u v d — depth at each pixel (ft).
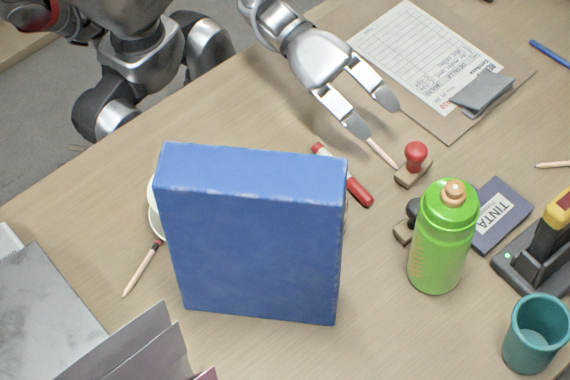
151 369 2.384
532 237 3.870
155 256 3.943
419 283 3.771
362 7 4.626
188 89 4.392
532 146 4.193
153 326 2.201
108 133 4.727
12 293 3.632
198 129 4.270
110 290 3.867
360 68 3.895
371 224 3.999
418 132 4.239
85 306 3.599
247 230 3.146
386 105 3.947
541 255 3.613
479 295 3.822
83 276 3.902
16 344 3.522
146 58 4.662
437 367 3.669
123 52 4.666
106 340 2.093
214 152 3.033
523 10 4.630
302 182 2.967
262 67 4.450
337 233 3.080
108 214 4.052
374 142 4.194
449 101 4.310
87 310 3.589
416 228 3.517
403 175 4.050
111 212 4.057
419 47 4.482
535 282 3.707
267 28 3.956
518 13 4.619
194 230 3.197
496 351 3.697
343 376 3.659
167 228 3.210
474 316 3.775
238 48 7.983
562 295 3.747
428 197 3.354
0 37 7.979
